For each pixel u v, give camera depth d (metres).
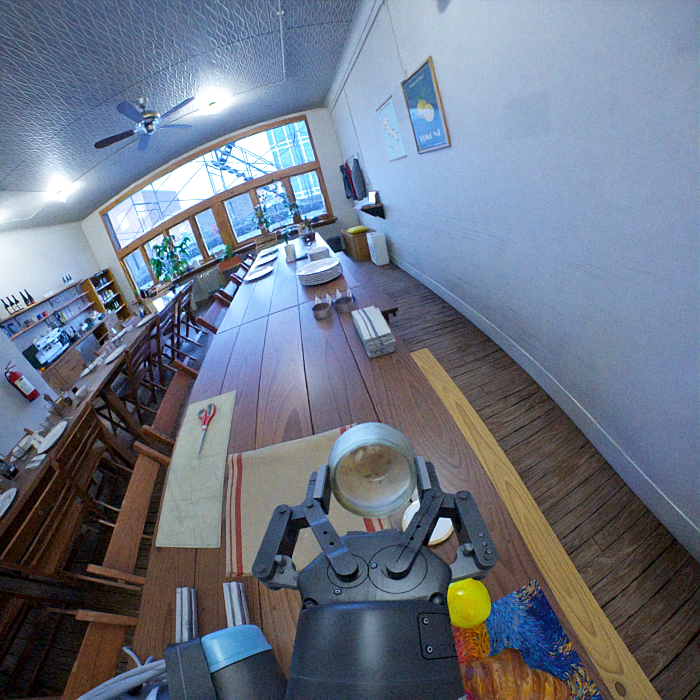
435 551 0.332
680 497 0.428
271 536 0.127
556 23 0.330
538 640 0.160
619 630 0.321
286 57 1.571
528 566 0.251
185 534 0.414
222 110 2.338
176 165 3.393
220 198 4.090
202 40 0.977
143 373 1.910
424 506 0.138
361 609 0.065
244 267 2.624
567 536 0.661
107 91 0.990
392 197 2.828
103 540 0.888
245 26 0.989
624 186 0.461
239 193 4.179
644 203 0.421
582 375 0.990
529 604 0.203
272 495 0.487
